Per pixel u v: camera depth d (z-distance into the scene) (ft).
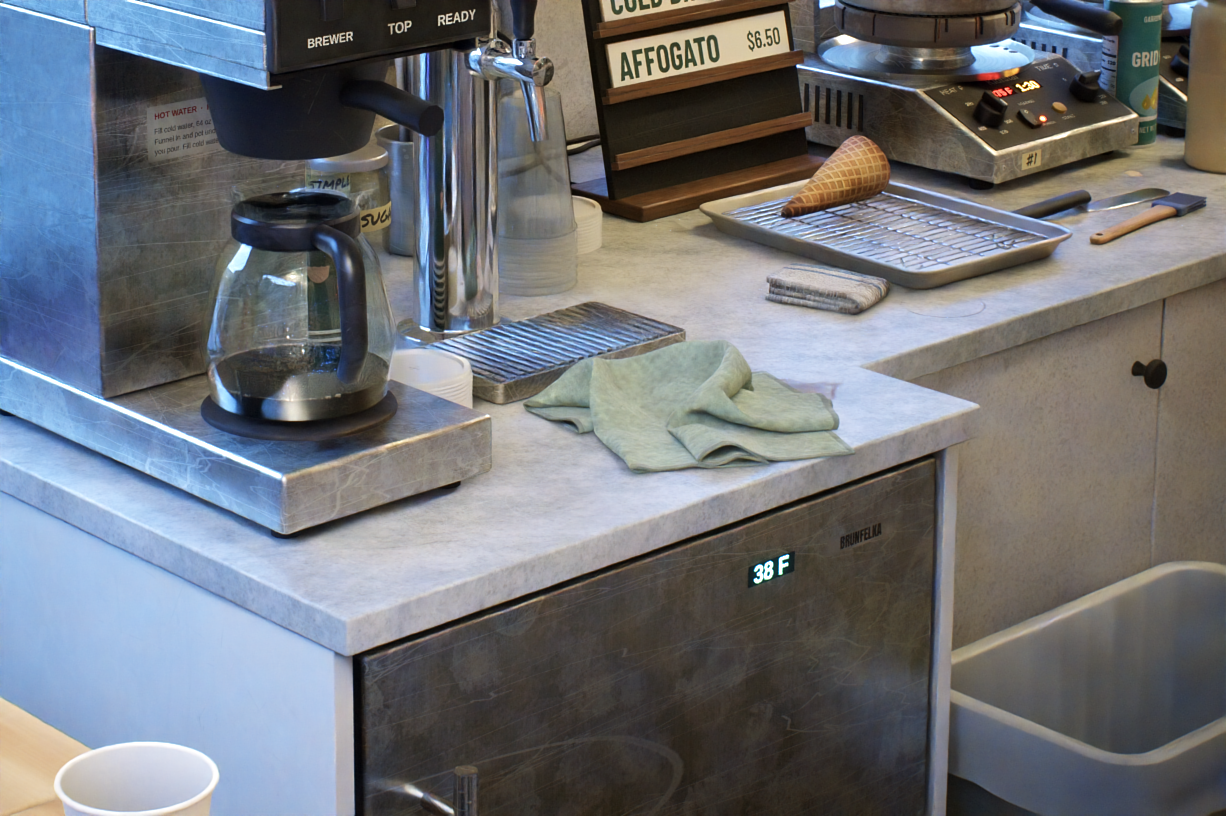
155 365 8.001
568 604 7.579
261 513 7.440
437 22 7.425
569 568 7.463
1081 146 11.007
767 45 10.905
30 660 8.130
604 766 7.776
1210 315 10.101
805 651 8.246
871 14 11.086
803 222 10.144
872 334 9.111
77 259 7.891
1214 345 10.149
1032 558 9.658
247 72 7.211
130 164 7.831
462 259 8.961
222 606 7.391
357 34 7.259
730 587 7.988
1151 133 11.379
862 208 10.497
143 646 7.692
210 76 7.490
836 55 11.428
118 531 7.670
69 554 7.893
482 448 7.787
